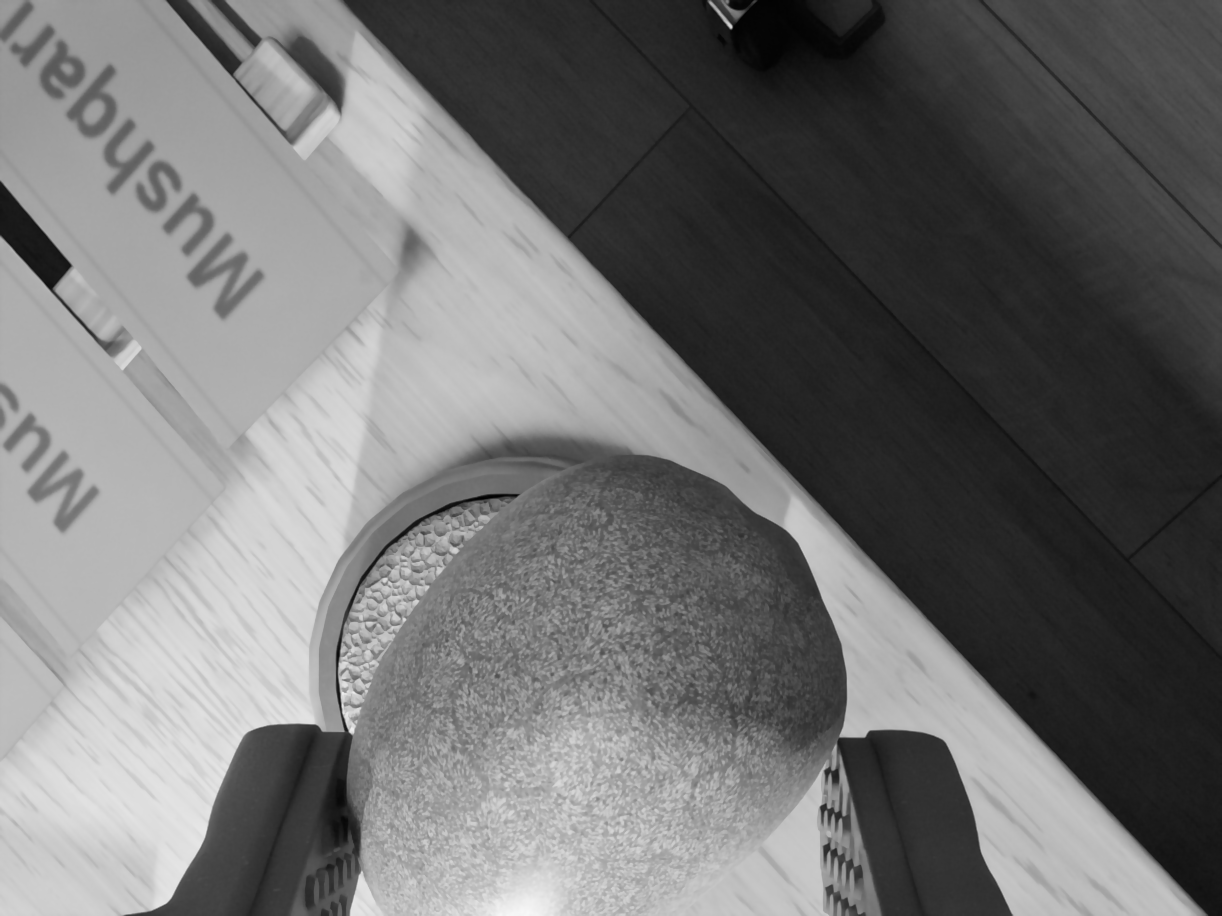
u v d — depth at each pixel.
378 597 0.289
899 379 1.138
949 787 0.137
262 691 0.324
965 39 1.100
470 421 0.308
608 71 1.154
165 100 0.296
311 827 0.134
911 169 1.118
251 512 0.320
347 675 0.292
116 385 0.304
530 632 0.121
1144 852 0.292
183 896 0.124
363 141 0.306
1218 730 1.121
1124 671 1.130
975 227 1.114
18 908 0.343
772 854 0.306
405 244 0.307
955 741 0.296
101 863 0.337
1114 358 1.105
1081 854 0.294
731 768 0.123
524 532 0.127
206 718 0.328
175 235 0.298
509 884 0.127
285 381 0.294
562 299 0.301
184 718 0.329
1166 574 1.116
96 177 0.301
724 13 1.057
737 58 1.134
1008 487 1.131
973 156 1.108
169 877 0.334
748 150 1.140
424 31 1.179
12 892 0.343
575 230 1.173
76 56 0.299
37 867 0.341
